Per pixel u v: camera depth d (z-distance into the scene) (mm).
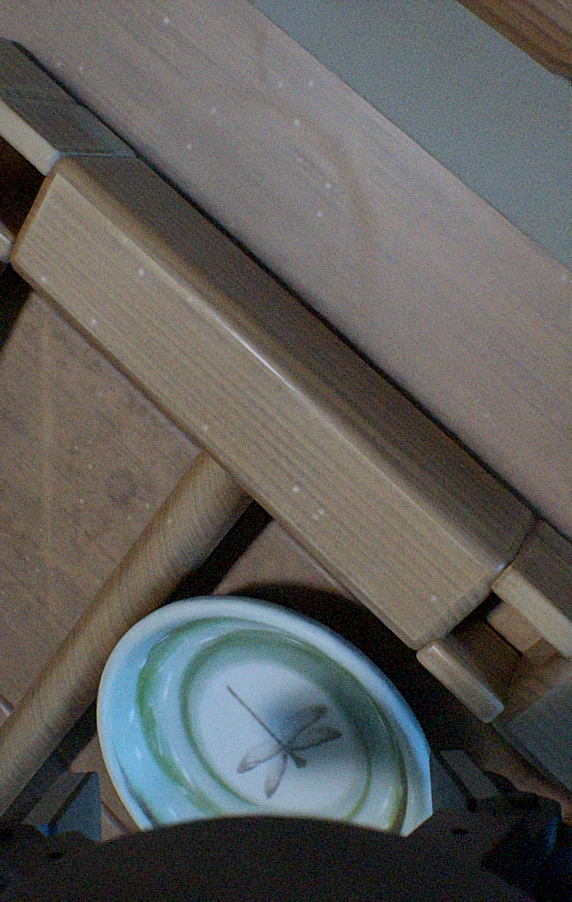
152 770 251
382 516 181
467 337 195
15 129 194
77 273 197
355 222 199
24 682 292
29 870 114
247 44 199
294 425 184
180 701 247
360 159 195
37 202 198
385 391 198
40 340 249
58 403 252
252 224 211
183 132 212
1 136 203
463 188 187
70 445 255
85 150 200
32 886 63
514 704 180
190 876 56
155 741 251
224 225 214
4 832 142
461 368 198
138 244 188
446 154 181
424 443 189
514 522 187
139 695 245
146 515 250
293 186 204
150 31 208
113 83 217
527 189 176
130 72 214
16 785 276
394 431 185
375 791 229
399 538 180
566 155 172
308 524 189
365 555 185
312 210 203
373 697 217
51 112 204
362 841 64
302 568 231
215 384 189
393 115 184
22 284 246
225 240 208
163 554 219
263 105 201
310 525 189
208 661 238
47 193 195
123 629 234
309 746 235
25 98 203
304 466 185
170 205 204
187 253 190
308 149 200
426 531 177
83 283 197
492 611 200
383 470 178
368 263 201
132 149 219
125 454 247
